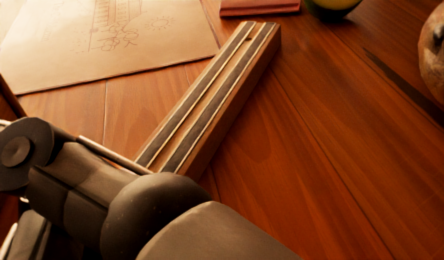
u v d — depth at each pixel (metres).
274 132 0.335
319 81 0.386
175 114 0.331
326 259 0.238
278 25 0.439
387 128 0.320
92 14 0.598
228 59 0.392
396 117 0.329
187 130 0.313
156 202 0.063
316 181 0.286
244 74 0.368
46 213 0.075
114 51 0.493
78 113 0.398
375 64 0.395
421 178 0.277
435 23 0.302
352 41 0.437
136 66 0.456
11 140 0.081
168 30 0.523
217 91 0.350
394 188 0.273
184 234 0.058
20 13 0.633
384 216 0.257
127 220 0.063
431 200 0.262
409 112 0.332
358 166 0.292
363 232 0.249
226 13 0.526
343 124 0.331
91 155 0.080
